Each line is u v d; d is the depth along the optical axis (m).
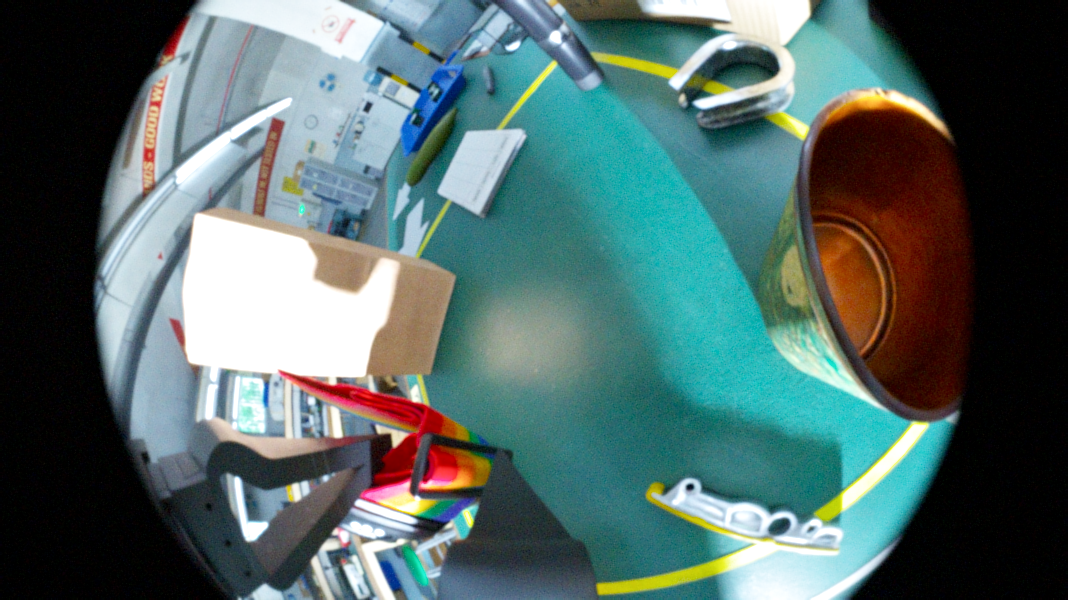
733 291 0.111
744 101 0.102
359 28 1.017
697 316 0.123
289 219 4.440
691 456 0.106
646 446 0.124
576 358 0.168
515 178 0.250
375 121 3.819
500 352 0.218
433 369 0.291
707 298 0.120
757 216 0.106
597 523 0.127
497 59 0.375
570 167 0.203
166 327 1.075
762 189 0.104
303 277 0.170
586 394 0.158
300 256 0.165
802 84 0.079
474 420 0.226
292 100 2.820
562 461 0.157
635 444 0.129
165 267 0.839
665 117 0.150
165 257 0.866
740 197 0.113
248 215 0.150
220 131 1.550
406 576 1.834
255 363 0.141
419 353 0.277
